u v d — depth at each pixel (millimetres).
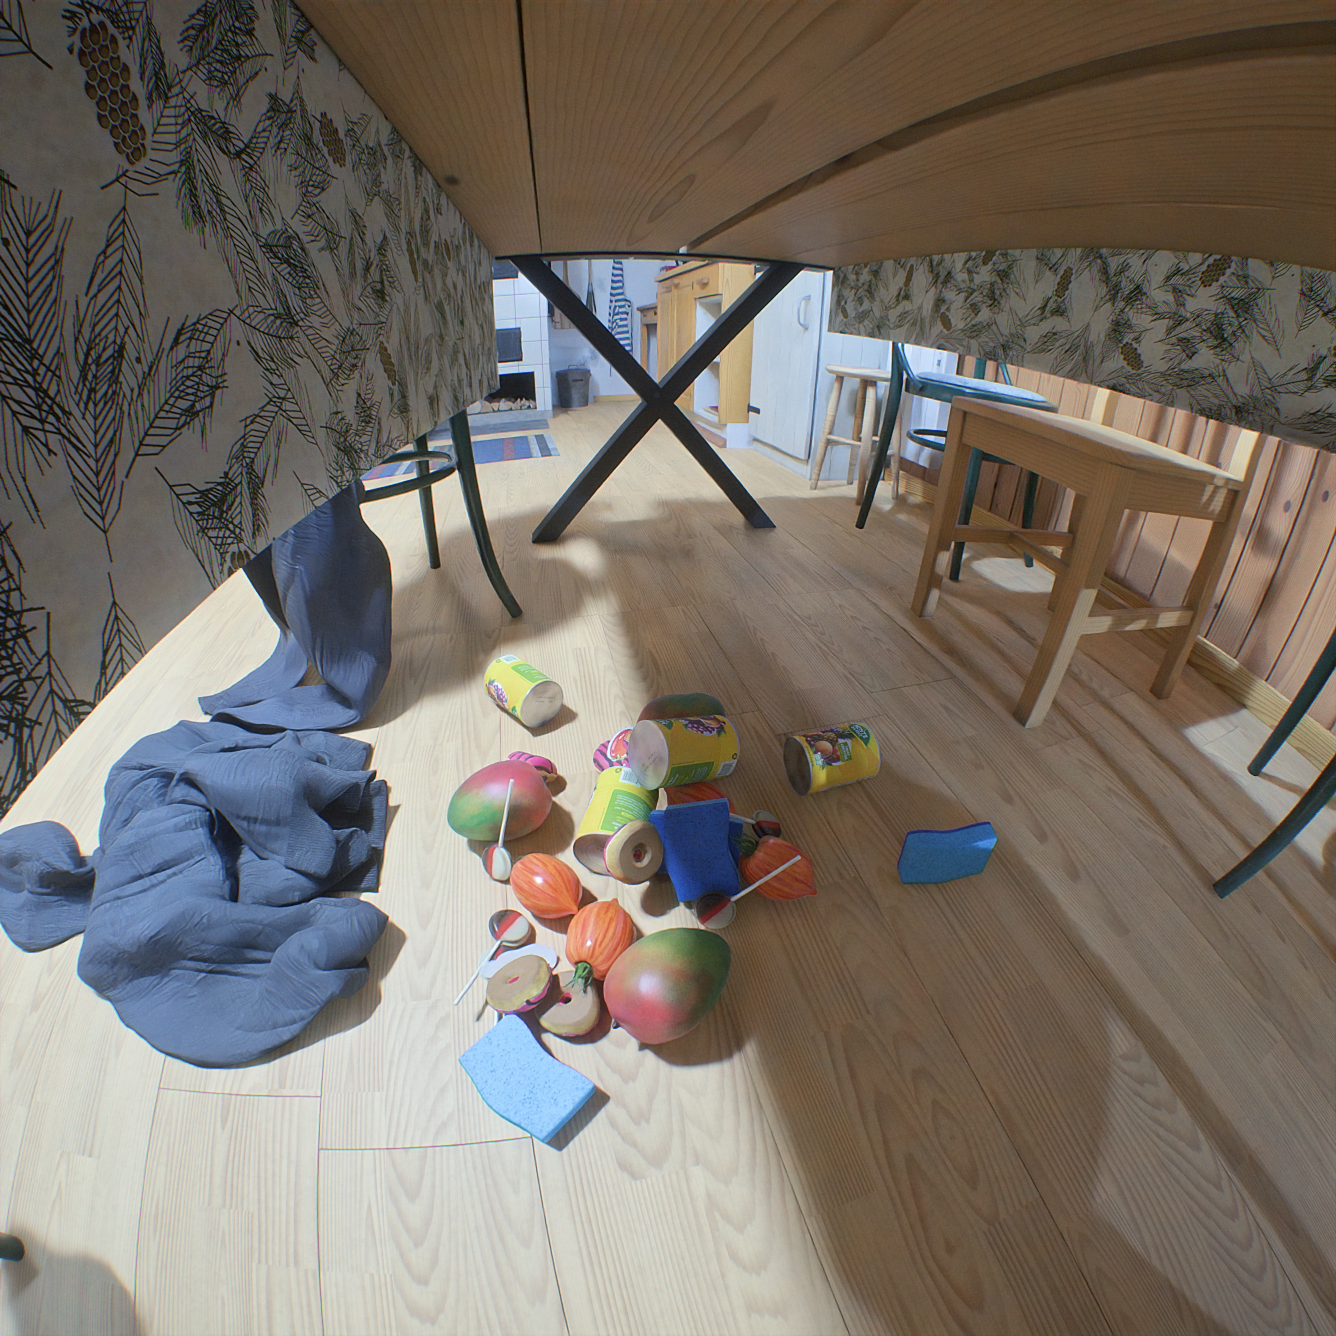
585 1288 252
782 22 171
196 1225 220
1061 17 109
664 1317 235
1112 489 570
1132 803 646
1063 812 643
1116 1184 267
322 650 719
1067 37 122
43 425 70
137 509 108
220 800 496
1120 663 966
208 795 499
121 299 87
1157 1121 302
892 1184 313
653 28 184
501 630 1027
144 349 101
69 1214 169
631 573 1246
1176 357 416
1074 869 564
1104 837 600
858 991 467
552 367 3826
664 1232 292
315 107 160
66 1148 218
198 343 127
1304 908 442
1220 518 640
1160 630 1033
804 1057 415
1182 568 955
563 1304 240
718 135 353
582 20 172
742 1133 360
